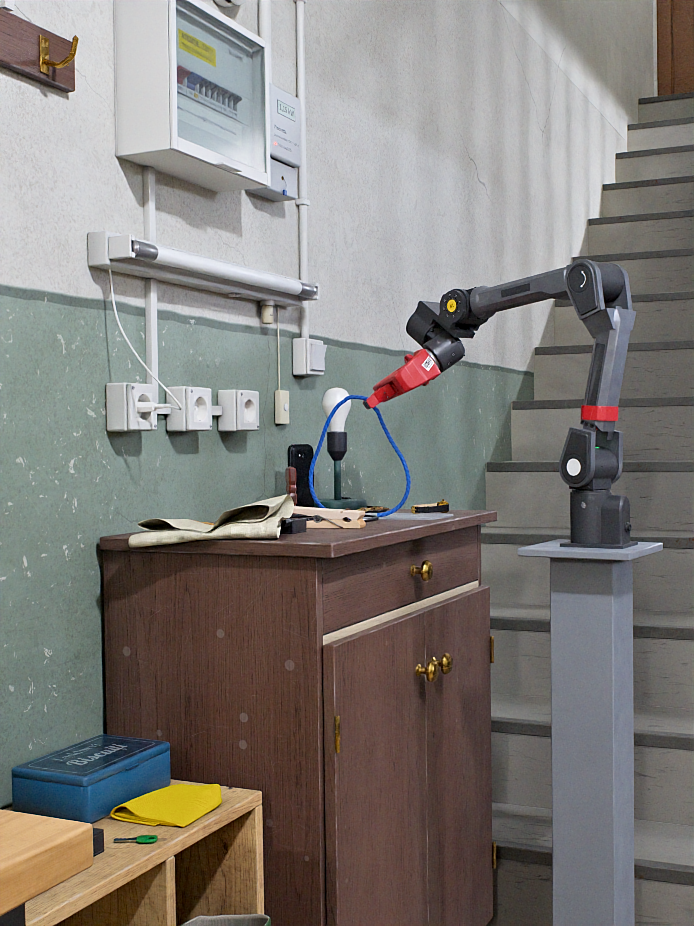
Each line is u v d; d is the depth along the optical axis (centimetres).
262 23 215.7
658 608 293.7
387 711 175.1
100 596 173.8
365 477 261.6
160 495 188.2
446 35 310.5
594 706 177.8
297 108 219.4
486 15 341.6
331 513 181.7
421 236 293.4
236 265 203.4
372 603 175.2
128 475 180.3
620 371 178.5
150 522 169.1
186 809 146.3
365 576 172.9
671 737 241.8
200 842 158.9
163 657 168.8
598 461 179.0
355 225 257.2
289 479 214.0
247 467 213.7
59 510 165.3
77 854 71.8
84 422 170.5
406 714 182.0
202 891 159.0
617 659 177.8
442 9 307.8
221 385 205.5
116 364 177.6
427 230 297.2
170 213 191.0
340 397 222.3
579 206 443.2
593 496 179.2
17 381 157.4
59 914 118.3
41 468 161.8
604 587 176.5
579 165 443.5
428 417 297.4
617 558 171.5
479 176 335.1
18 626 157.4
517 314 368.7
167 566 168.1
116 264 171.8
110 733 173.1
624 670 180.8
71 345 167.8
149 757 154.6
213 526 164.7
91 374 172.0
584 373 378.5
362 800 166.8
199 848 159.0
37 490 161.0
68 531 167.1
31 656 159.7
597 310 175.7
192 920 153.8
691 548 289.8
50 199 163.6
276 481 223.7
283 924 161.7
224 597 164.2
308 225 236.4
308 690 159.1
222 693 164.8
